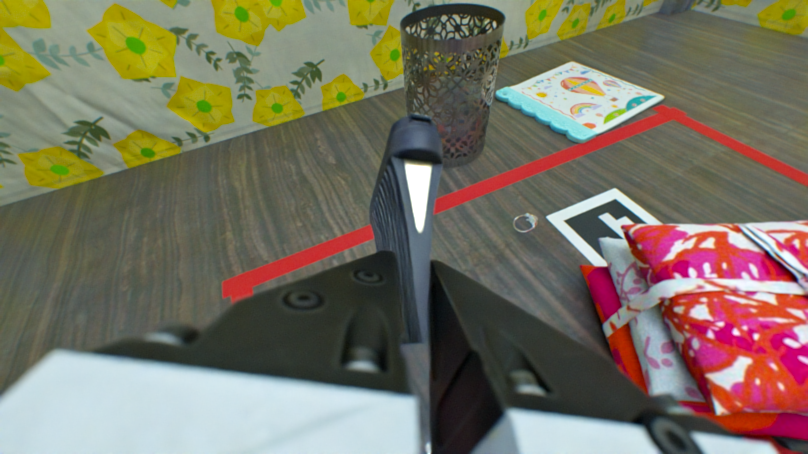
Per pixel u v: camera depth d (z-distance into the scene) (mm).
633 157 343
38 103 325
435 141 98
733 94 407
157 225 333
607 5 550
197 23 334
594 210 299
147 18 315
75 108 341
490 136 390
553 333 67
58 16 289
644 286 183
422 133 96
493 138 387
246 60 377
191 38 340
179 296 273
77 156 374
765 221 275
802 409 123
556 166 344
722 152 337
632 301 181
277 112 438
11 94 312
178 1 315
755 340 130
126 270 297
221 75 377
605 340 221
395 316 59
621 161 341
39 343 254
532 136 383
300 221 320
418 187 96
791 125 357
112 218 346
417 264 86
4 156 345
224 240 312
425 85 286
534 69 497
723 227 167
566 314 235
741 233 161
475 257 275
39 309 276
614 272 205
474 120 314
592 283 225
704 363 135
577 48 535
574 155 353
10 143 339
